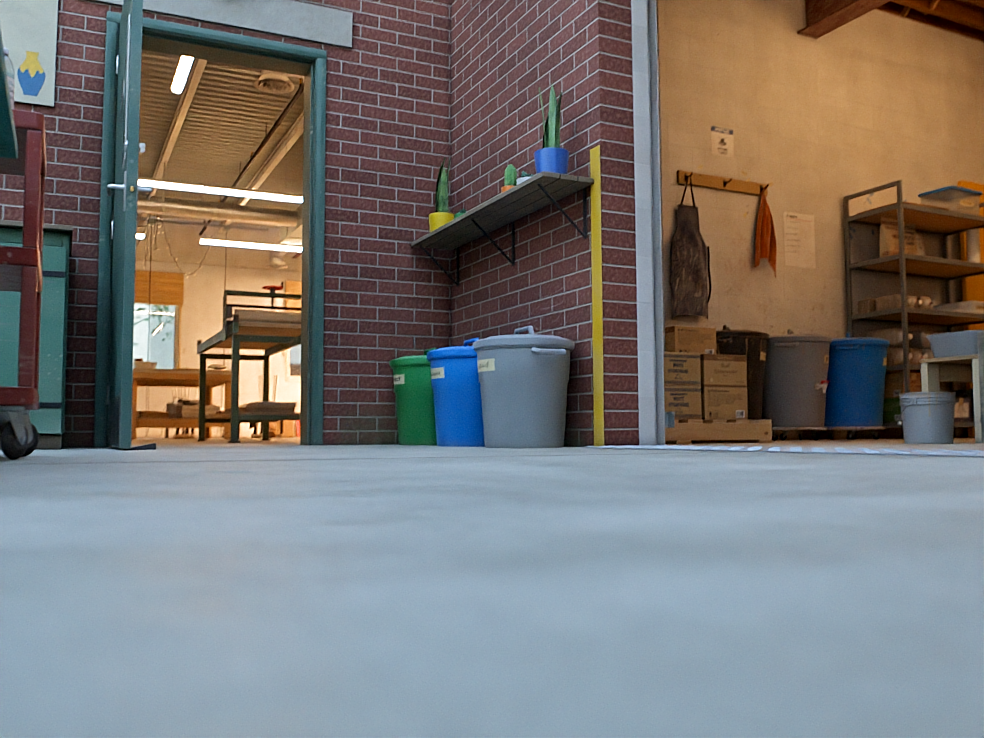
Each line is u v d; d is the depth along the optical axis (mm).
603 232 3631
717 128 6125
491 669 229
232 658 241
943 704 195
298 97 9232
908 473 1256
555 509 706
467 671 227
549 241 4017
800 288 6374
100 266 4205
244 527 579
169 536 528
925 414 4062
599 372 3604
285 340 6451
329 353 4685
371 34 4903
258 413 6382
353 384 4732
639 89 3758
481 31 4740
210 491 942
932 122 7137
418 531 553
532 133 4190
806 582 357
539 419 3535
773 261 6183
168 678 221
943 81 7233
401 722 187
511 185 4052
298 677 222
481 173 4694
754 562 413
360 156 4830
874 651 244
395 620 290
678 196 5938
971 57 7418
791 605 310
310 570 396
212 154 11884
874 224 6693
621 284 3654
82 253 4186
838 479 1115
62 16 4209
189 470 1488
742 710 193
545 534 533
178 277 15322
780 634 266
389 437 4802
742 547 467
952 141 7233
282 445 4634
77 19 4238
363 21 4886
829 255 6523
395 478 1203
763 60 6359
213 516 656
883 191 6825
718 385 4688
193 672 226
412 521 615
